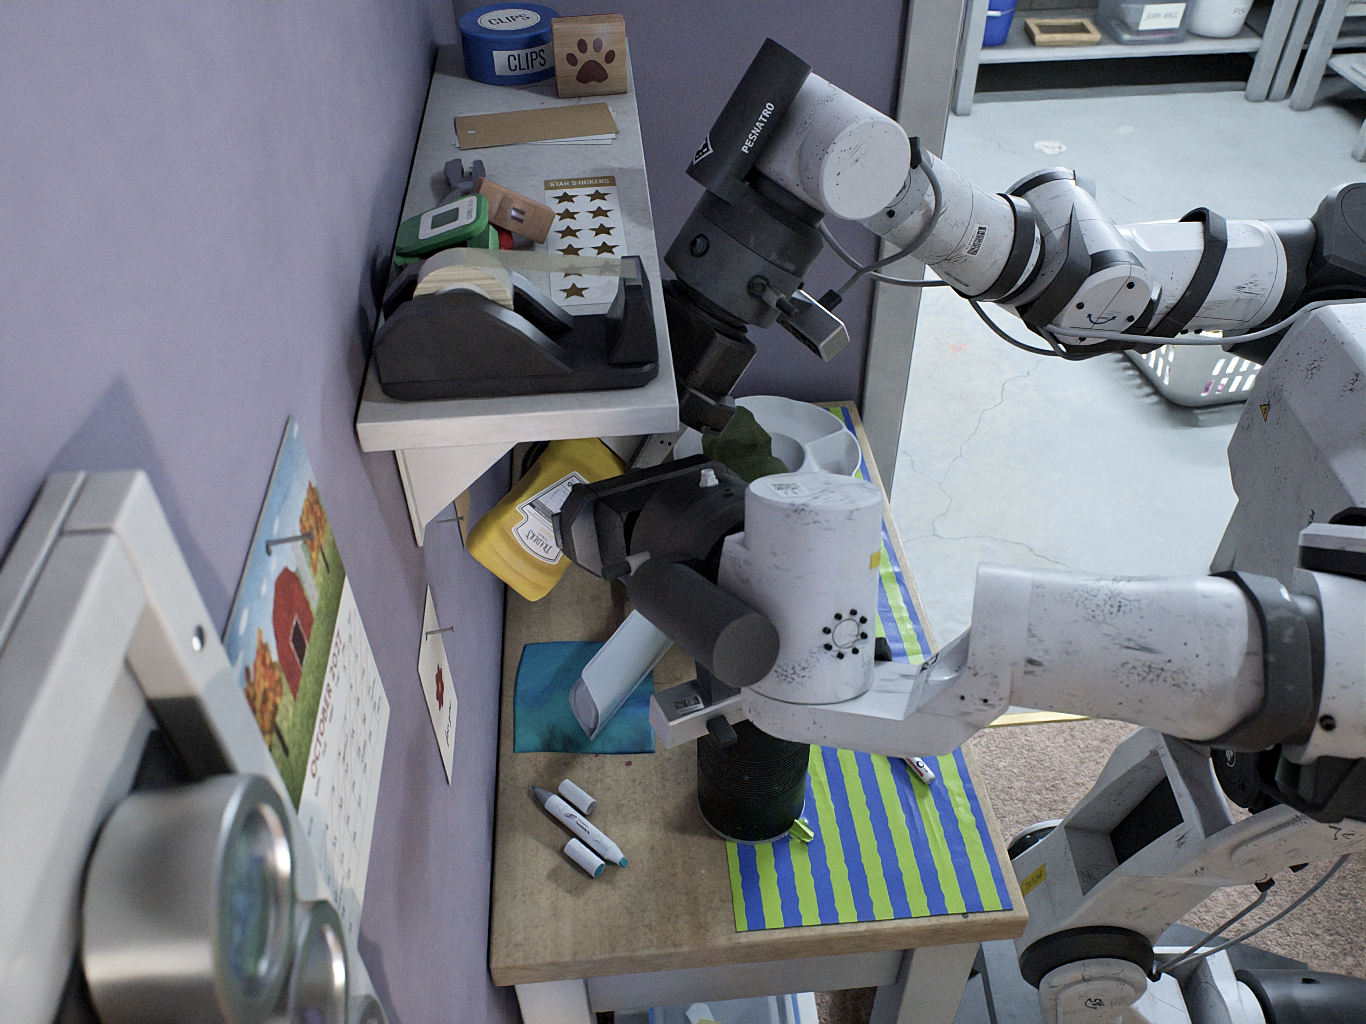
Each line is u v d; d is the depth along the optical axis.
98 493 0.256
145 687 0.284
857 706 0.516
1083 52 4.356
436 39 0.985
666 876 0.966
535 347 0.568
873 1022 1.186
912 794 1.024
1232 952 1.658
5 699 0.212
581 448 0.772
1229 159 4.078
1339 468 0.760
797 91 0.680
